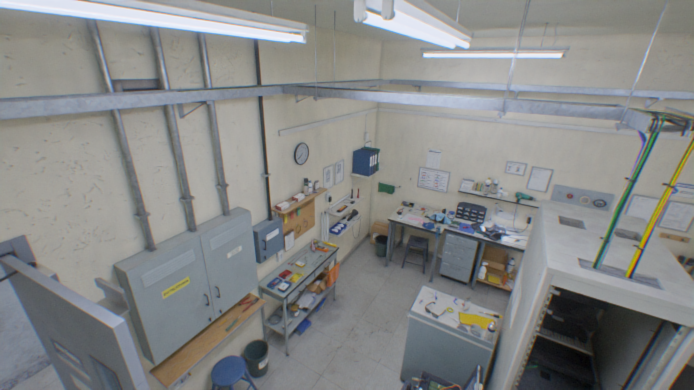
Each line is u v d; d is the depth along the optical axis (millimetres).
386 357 3281
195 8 1017
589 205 3709
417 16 1002
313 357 3263
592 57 3271
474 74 3905
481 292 4274
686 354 1257
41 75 1398
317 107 3349
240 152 2532
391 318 3795
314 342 3440
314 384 2986
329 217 4160
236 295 2648
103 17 871
